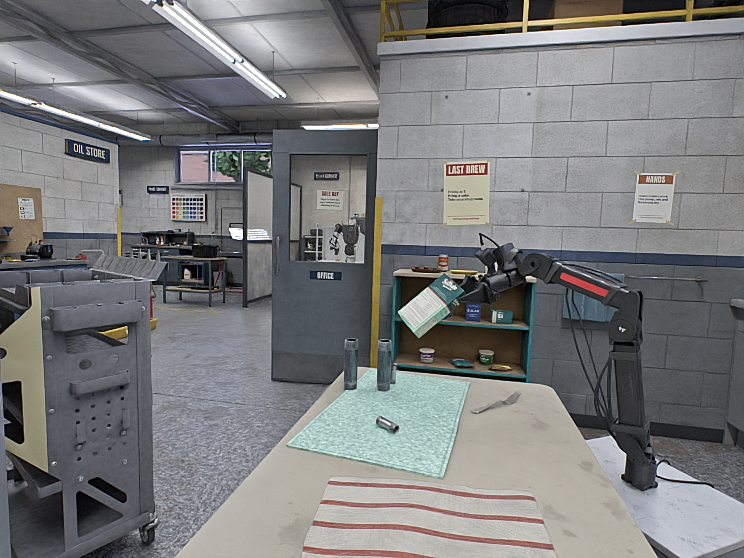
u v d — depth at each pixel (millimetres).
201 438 2439
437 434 991
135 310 1430
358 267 3274
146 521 1540
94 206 4960
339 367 3362
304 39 5247
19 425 1761
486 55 2676
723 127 2438
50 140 4396
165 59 5985
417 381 1358
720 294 2514
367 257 3260
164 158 9611
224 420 2683
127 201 9916
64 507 1359
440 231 2832
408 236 2880
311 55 5704
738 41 2387
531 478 825
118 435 1473
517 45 2615
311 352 3378
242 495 743
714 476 2200
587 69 2562
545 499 759
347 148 3200
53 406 1309
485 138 2720
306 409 2893
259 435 2497
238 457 2243
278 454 886
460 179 2774
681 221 2524
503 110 2683
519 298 2745
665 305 2581
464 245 2806
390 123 2841
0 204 3924
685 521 842
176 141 9153
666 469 1037
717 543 782
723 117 2436
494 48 2657
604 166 2587
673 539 789
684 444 2548
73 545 1388
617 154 2566
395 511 711
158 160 9648
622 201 2583
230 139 8872
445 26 3005
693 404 2595
